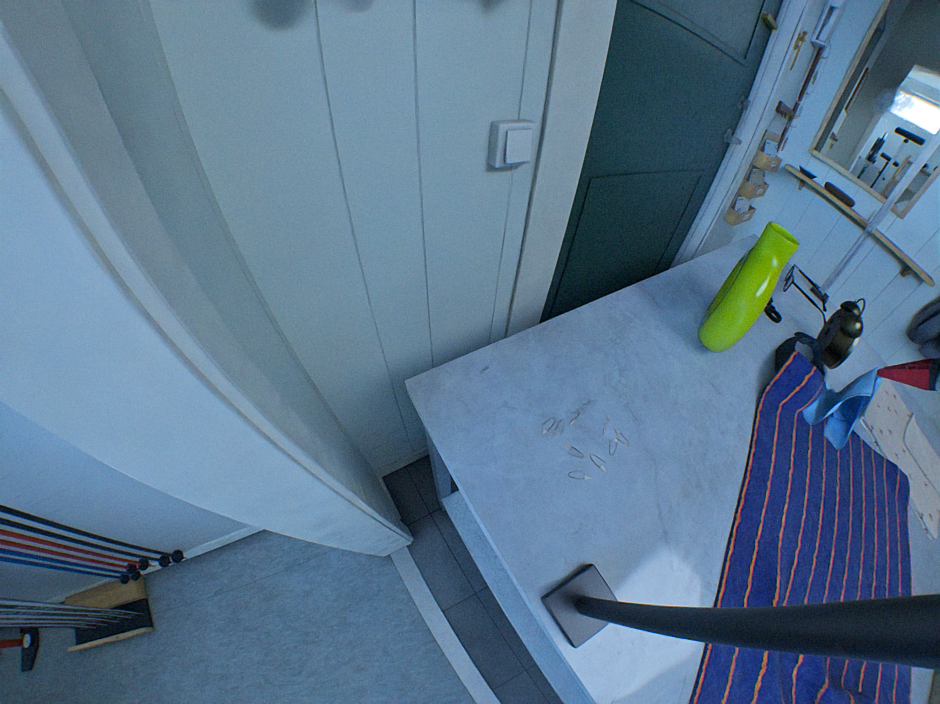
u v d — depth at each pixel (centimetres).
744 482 30.2
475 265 56.2
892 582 17.0
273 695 57.6
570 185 50.7
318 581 83.4
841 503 26.1
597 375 40.1
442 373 39.7
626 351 42.7
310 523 35.9
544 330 44.5
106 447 11.8
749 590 22.3
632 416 36.6
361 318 51.5
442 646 73.8
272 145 26.2
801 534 24.9
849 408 33.8
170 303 10.8
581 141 44.1
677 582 24.6
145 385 11.5
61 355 7.6
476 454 33.6
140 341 10.1
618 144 57.9
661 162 69.1
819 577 20.9
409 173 37.2
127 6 7.4
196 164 21.4
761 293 31.0
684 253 116.4
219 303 20.5
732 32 41.0
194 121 19.8
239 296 26.7
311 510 32.8
